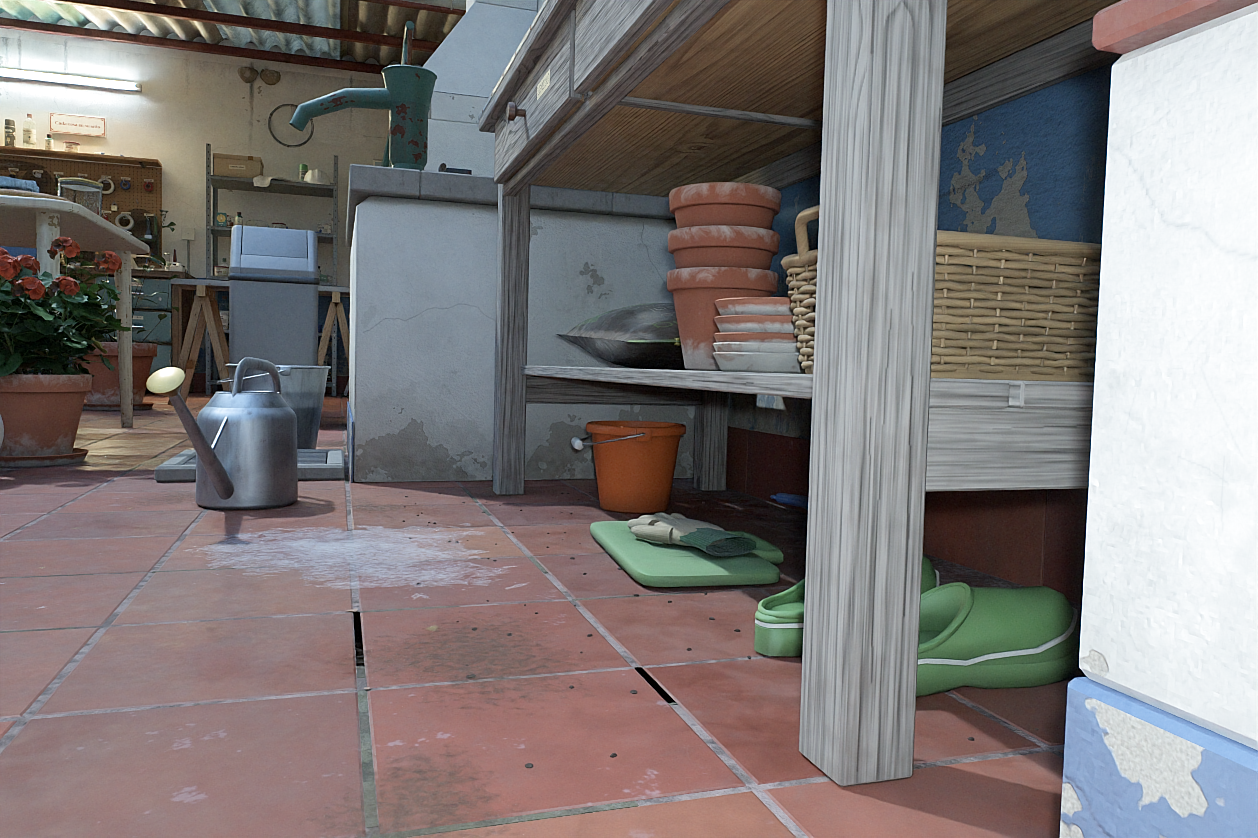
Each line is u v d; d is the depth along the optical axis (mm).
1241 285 350
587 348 1731
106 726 678
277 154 6925
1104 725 406
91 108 6522
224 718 699
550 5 1286
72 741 650
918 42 590
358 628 944
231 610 997
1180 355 375
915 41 589
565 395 1965
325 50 6912
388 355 2061
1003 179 1255
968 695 793
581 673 822
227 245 6855
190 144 6735
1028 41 1005
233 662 828
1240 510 350
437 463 2110
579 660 859
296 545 1345
